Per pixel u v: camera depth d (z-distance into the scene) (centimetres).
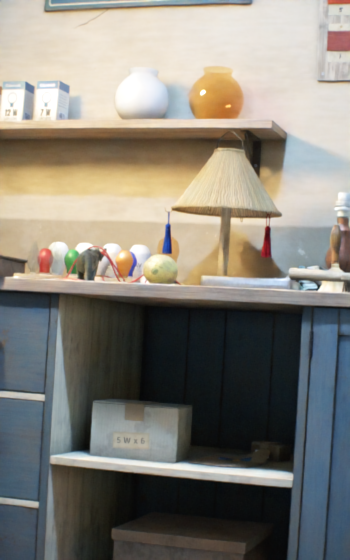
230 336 297.3
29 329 252.9
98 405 256.1
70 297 257.2
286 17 302.5
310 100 298.9
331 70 296.5
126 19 316.7
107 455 254.8
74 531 264.1
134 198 312.0
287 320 293.0
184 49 310.7
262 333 294.7
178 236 307.4
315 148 297.6
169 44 312.2
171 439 251.6
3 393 253.8
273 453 267.2
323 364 232.4
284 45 302.1
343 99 296.2
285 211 298.9
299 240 297.2
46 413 250.2
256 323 295.4
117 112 302.7
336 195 295.1
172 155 309.5
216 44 308.0
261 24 304.5
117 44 316.9
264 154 301.7
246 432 294.1
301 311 273.5
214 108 306.9
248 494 292.8
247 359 295.4
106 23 318.4
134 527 256.3
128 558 251.6
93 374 272.0
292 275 242.8
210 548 246.3
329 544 230.0
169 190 309.1
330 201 295.4
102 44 318.3
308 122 298.7
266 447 268.4
